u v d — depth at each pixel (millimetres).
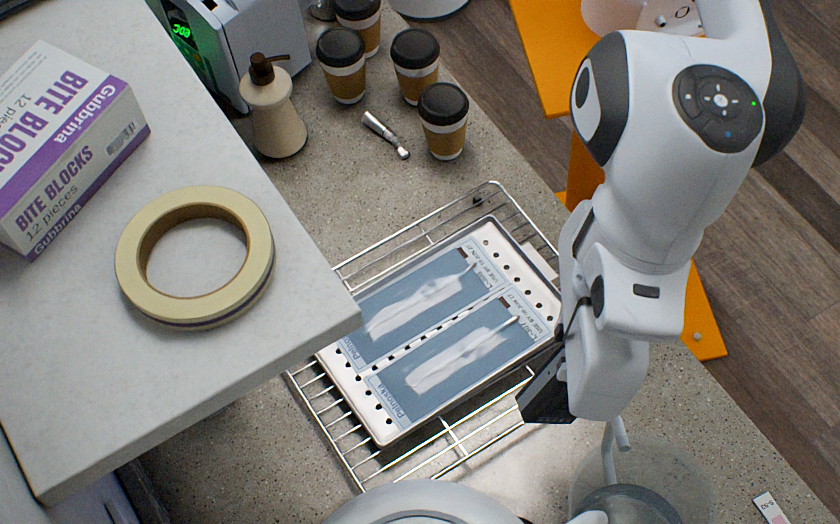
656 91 744
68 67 799
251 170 817
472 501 832
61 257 787
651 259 796
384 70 1531
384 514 825
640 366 835
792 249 2385
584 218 839
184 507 1226
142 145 835
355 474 1205
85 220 802
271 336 745
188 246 786
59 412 725
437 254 1334
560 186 2504
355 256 1345
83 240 794
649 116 743
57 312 764
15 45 894
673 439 1233
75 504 834
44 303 769
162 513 1162
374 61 1541
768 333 2287
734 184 745
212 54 1410
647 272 807
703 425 1240
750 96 738
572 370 884
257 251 758
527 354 1248
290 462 1246
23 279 780
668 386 1266
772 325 2296
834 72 2625
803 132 2541
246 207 777
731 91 735
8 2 897
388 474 1232
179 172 820
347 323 755
